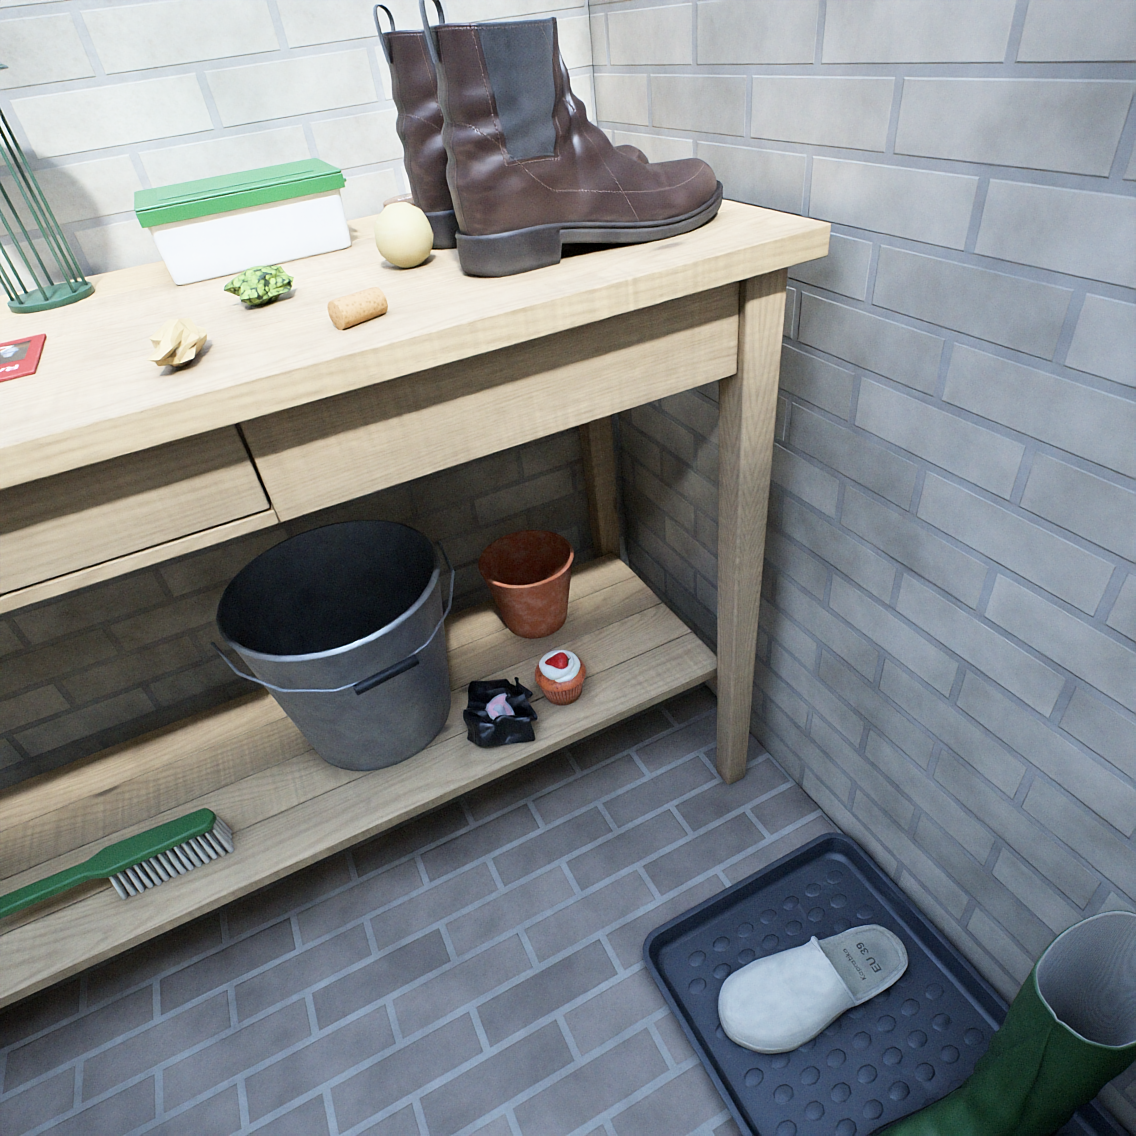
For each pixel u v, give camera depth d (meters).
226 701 1.277
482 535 1.334
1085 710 0.661
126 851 0.886
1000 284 0.592
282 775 1.034
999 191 0.567
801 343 0.827
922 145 0.611
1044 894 0.787
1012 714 0.739
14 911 0.850
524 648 1.184
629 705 1.064
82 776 1.074
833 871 1.079
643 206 0.688
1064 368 0.570
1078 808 0.707
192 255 0.764
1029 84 0.521
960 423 0.673
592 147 0.650
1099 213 0.510
